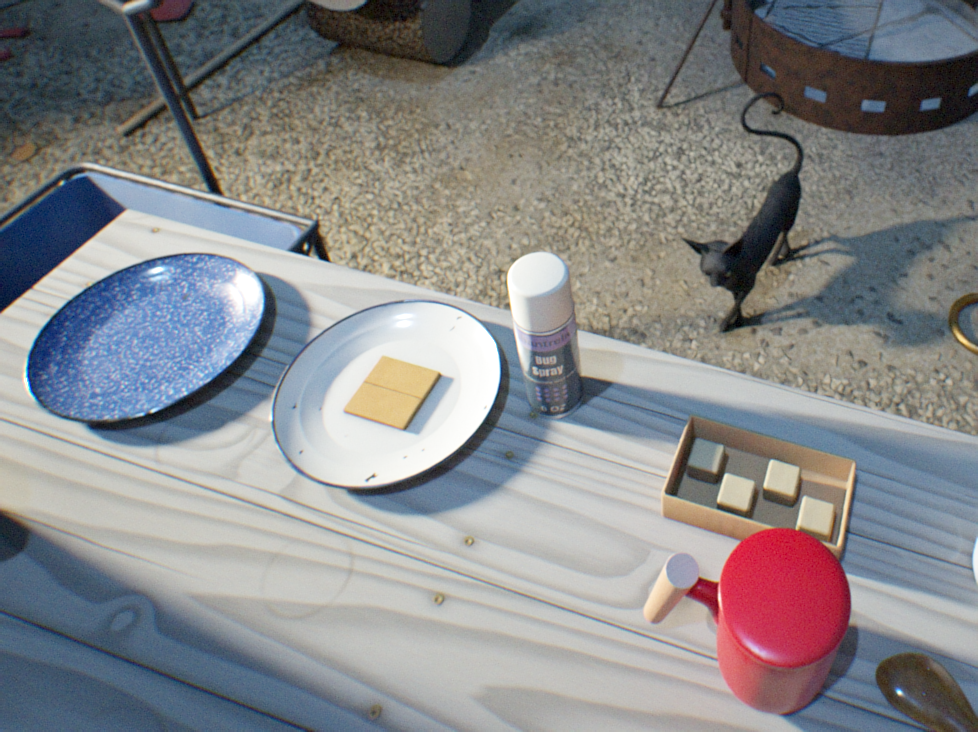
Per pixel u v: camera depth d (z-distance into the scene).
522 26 2.947
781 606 0.537
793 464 0.737
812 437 0.765
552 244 2.158
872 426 0.776
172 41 2.787
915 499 0.724
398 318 0.831
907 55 2.846
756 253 1.871
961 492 0.730
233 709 0.583
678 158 2.445
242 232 1.463
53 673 0.595
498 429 0.757
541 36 2.906
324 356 0.793
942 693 0.598
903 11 3.072
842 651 0.629
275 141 2.420
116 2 1.250
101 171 1.485
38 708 0.579
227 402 0.765
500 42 2.861
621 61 2.811
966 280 2.123
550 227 2.205
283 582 0.649
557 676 0.608
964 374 1.906
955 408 1.838
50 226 1.456
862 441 0.764
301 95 2.589
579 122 2.551
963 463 0.752
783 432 0.767
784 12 3.028
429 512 0.696
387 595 0.645
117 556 0.658
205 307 0.841
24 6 2.903
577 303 2.014
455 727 0.581
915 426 0.778
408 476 0.699
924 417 1.815
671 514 0.694
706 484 0.722
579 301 2.017
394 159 2.382
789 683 0.536
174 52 2.732
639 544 0.683
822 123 2.574
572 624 0.635
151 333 0.814
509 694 0.598
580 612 0.643
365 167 2.355
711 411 0.781
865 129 2.547
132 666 0.601
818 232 2.232
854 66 2.411
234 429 0.745
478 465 0.729
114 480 0.705
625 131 2.527
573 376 0.744
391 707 0.588
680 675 0.612
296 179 2.305
